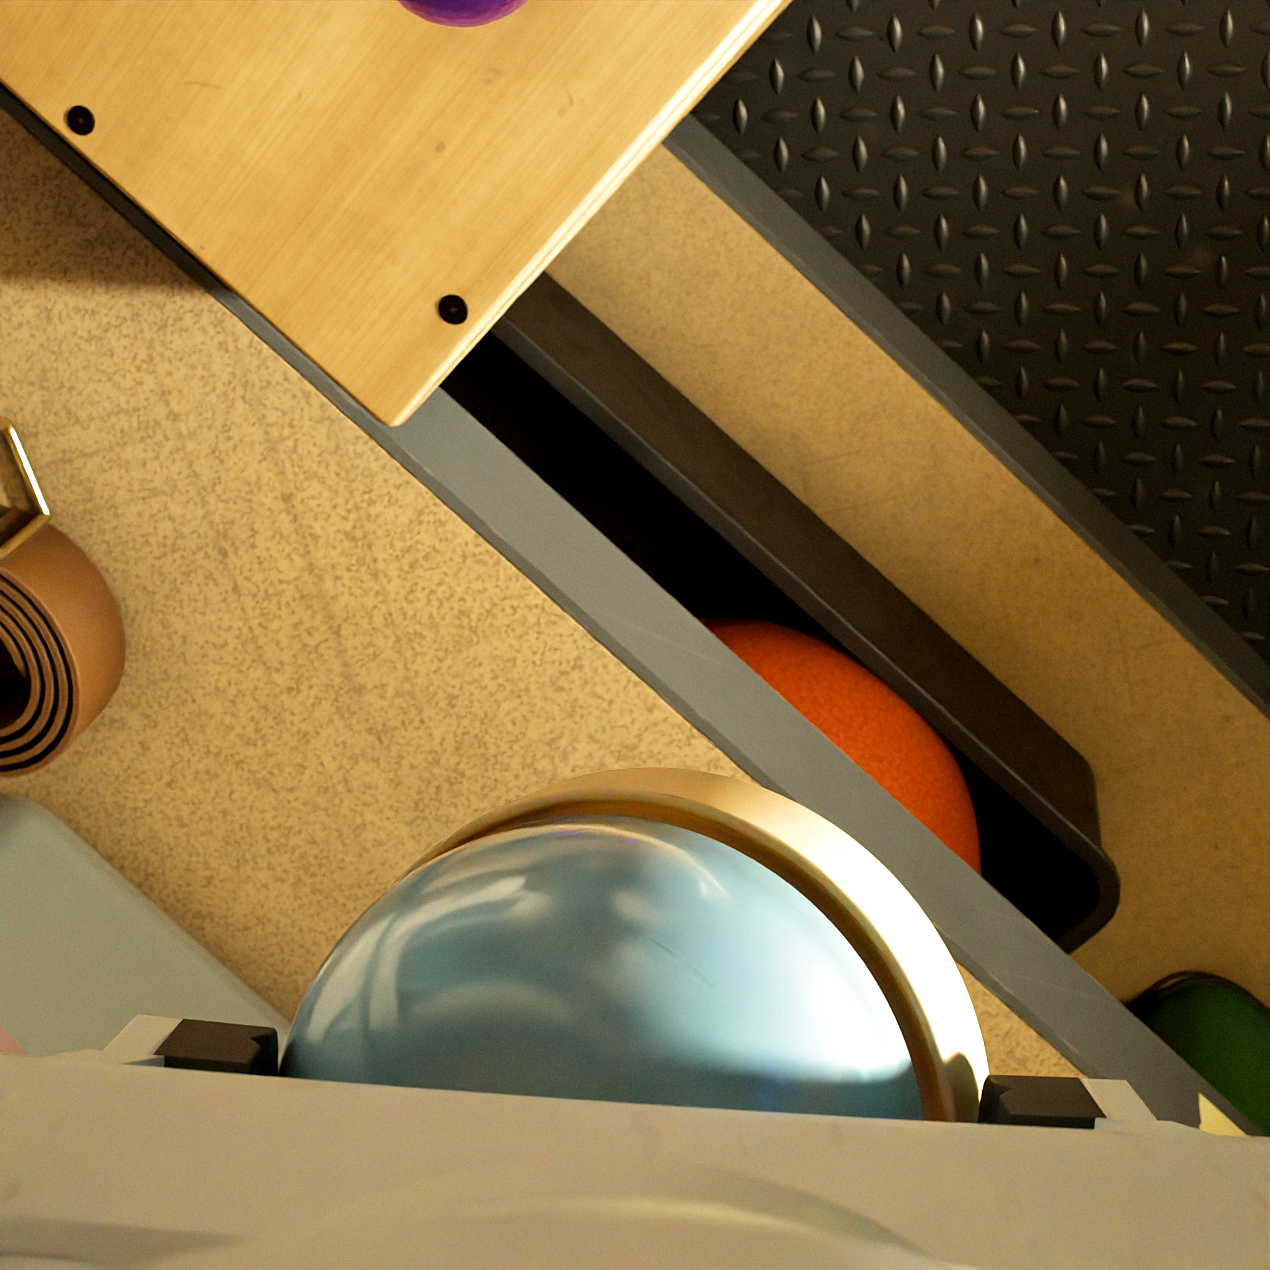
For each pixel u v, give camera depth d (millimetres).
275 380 667
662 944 197
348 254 531
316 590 698
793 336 1021
